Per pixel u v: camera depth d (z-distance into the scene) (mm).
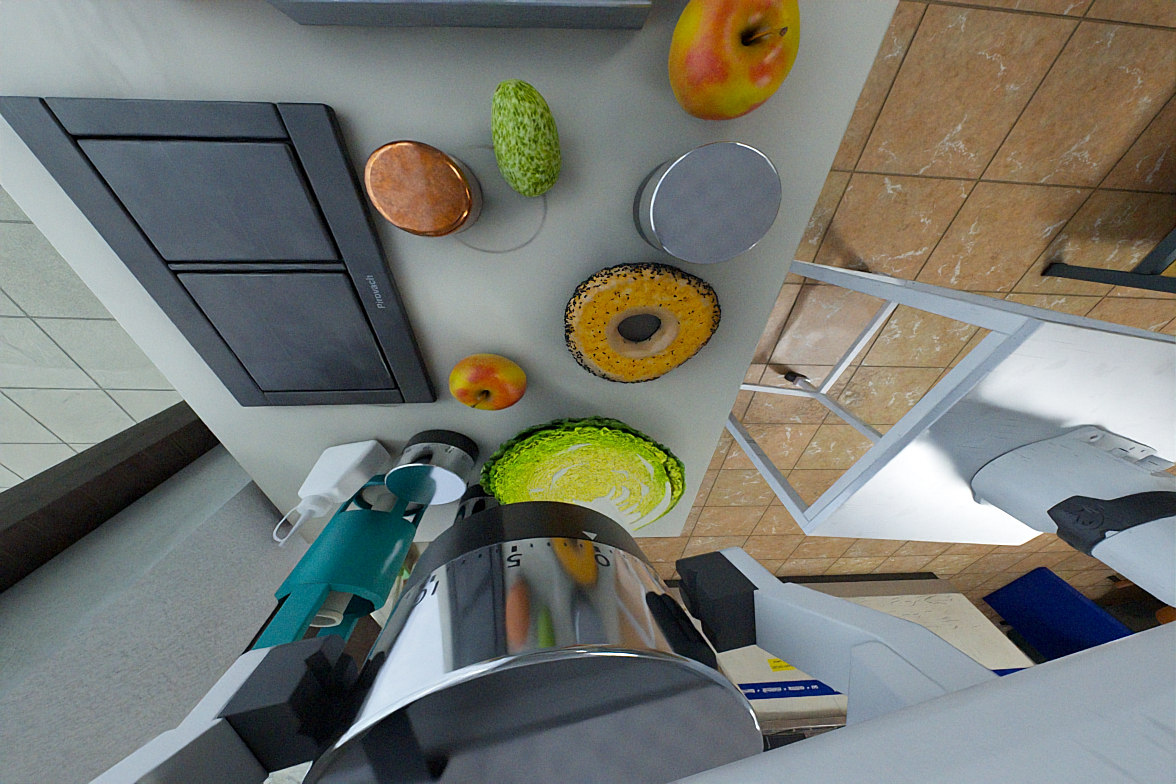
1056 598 2632
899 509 594
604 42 206
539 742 55
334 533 355
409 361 321
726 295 310
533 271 287
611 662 54
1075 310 1288
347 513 379
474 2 176
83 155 217
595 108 225
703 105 197
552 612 62
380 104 218
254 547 470
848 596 2438
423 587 81
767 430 1598
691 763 62
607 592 70
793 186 259
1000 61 840
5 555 324
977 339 1345
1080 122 926
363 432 387
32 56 197
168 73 204
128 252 251
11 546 327
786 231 279
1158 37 829
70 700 294
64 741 291
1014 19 796
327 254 258
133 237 246
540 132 202
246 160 221
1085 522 435
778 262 294
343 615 348
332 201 239
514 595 67
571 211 261
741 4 166
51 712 283
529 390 364
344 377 326
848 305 1224
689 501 505
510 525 98
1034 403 450
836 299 1207
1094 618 2444
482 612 63
